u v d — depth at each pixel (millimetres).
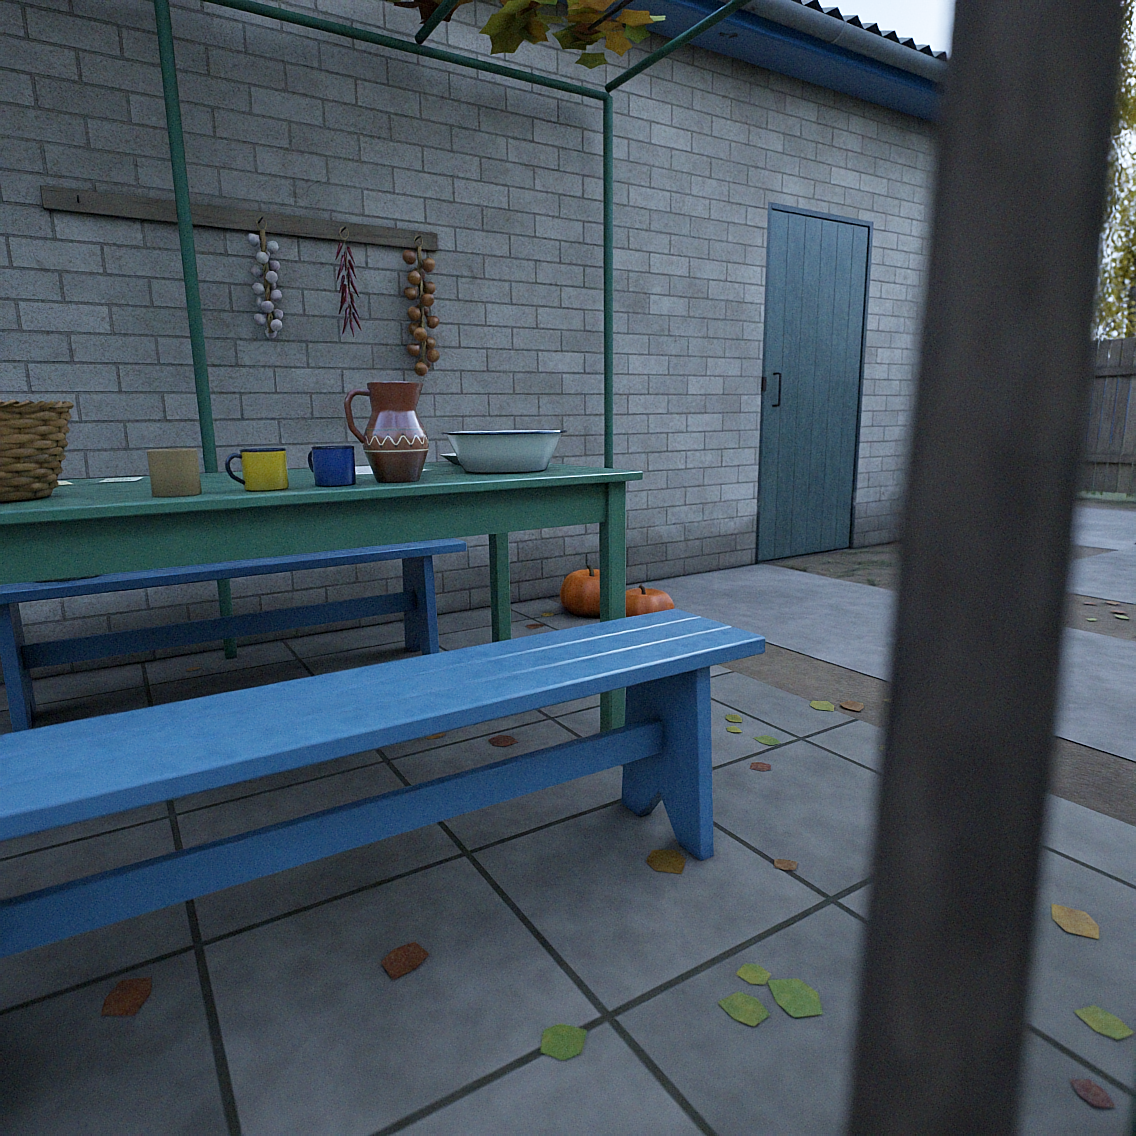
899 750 273
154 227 2572
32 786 906
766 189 3988
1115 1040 1044
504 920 1313
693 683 1435
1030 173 238
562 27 3236
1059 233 237
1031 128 237
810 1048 1039
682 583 3927
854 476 4753
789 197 4083
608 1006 1118
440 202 3079
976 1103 259
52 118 2382
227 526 1390
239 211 2681
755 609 3381
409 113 2957
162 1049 1054
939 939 261
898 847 272
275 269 2723
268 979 1183
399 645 2924
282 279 2811
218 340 2731
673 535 4033
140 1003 1136
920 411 269
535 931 1284
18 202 2371
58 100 2382
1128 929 1266
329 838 1189
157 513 1287
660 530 3979
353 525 1514
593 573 3352
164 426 2684
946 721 257
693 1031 1071
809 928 1281
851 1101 295
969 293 249
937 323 262
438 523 1611
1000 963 256
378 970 1199
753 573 4147
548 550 3628
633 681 1307
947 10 263
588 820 1635
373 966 1208
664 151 3612
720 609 3390
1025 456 242
